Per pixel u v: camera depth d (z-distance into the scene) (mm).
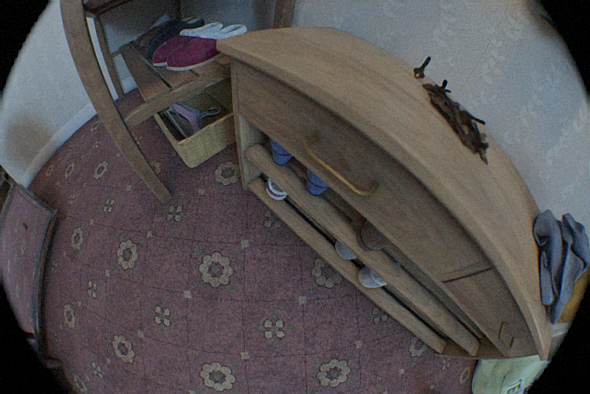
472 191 134
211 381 294
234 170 644
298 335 412
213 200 575
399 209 211
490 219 121
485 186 145
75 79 428
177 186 575
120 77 717
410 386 312
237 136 409
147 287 393
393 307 441
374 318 454
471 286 168
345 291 493
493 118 244
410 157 146
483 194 137
